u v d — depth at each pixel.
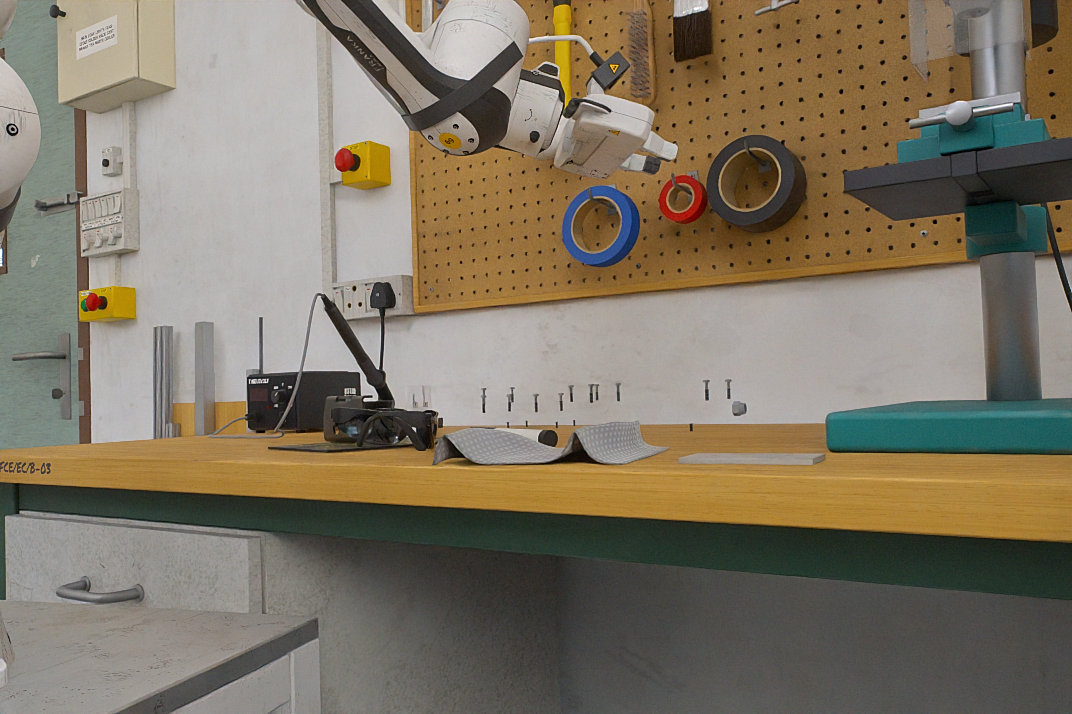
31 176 2.252
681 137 1.276
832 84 1.162
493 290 1.452
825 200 1.165
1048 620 1.037
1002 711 1.062
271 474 0.776
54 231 2.192
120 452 1.005
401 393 1.150
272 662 0.643
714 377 1.261
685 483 0.567
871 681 1.143
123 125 2.010
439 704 1.057
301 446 0.956
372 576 0.976
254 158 1.793
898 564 0.549
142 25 1.873
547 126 1.023
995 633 1.067
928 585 0.540
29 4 2.265
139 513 0.970
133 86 1.912
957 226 1.080
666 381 1.301
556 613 1.272
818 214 1.170
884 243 1.125
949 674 1.093
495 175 1.452
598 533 0.663
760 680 1.221
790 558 0.585
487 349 1.476
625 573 1.334
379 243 1.608
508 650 1.174
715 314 1.261
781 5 1.162
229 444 1.105
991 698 1.068
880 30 1.130
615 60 1.056
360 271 1.633
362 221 1.631
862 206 1.140
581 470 0.609
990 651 1.069
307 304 1.707
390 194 1.595
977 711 1.076
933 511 0.488
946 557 0.535
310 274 1.703
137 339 2.000
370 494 0.713
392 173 1.593
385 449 0.905
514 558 1.194
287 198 1.740
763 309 1.224
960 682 1.087
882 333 1.139
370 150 1.553
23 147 0.542
